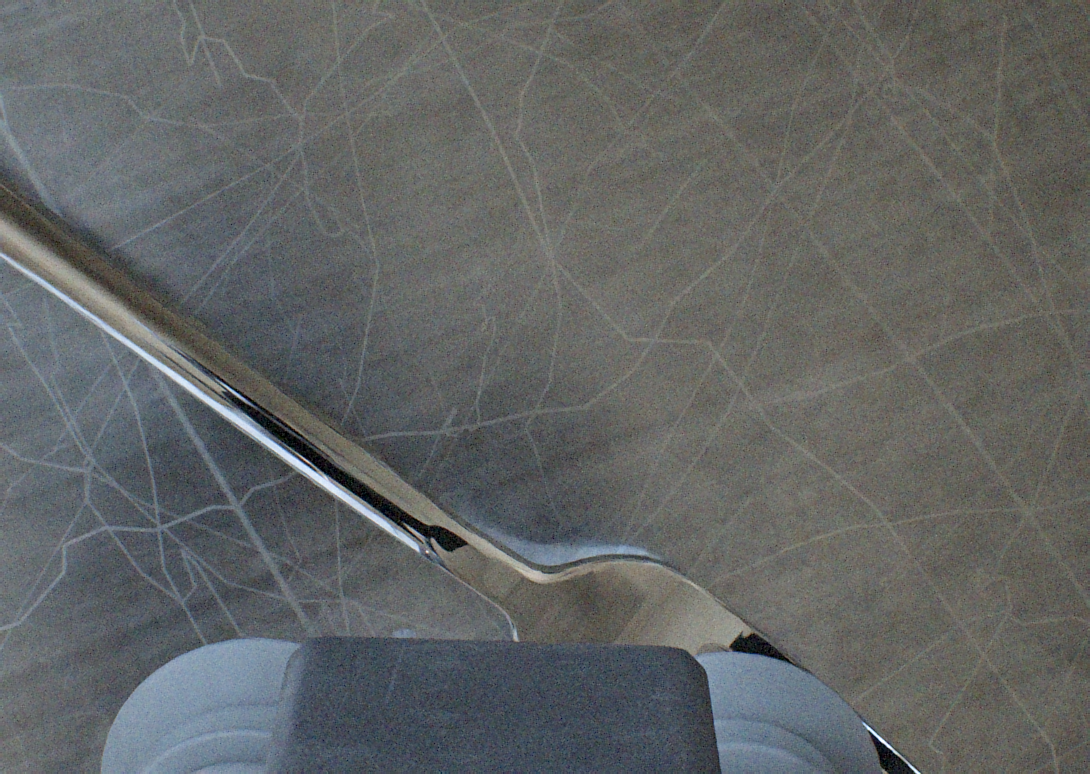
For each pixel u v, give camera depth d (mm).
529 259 322
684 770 178
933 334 333
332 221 317
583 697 187
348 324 320
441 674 190
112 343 316
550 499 329
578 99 319
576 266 323
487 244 321
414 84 315
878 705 343
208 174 313
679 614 333
